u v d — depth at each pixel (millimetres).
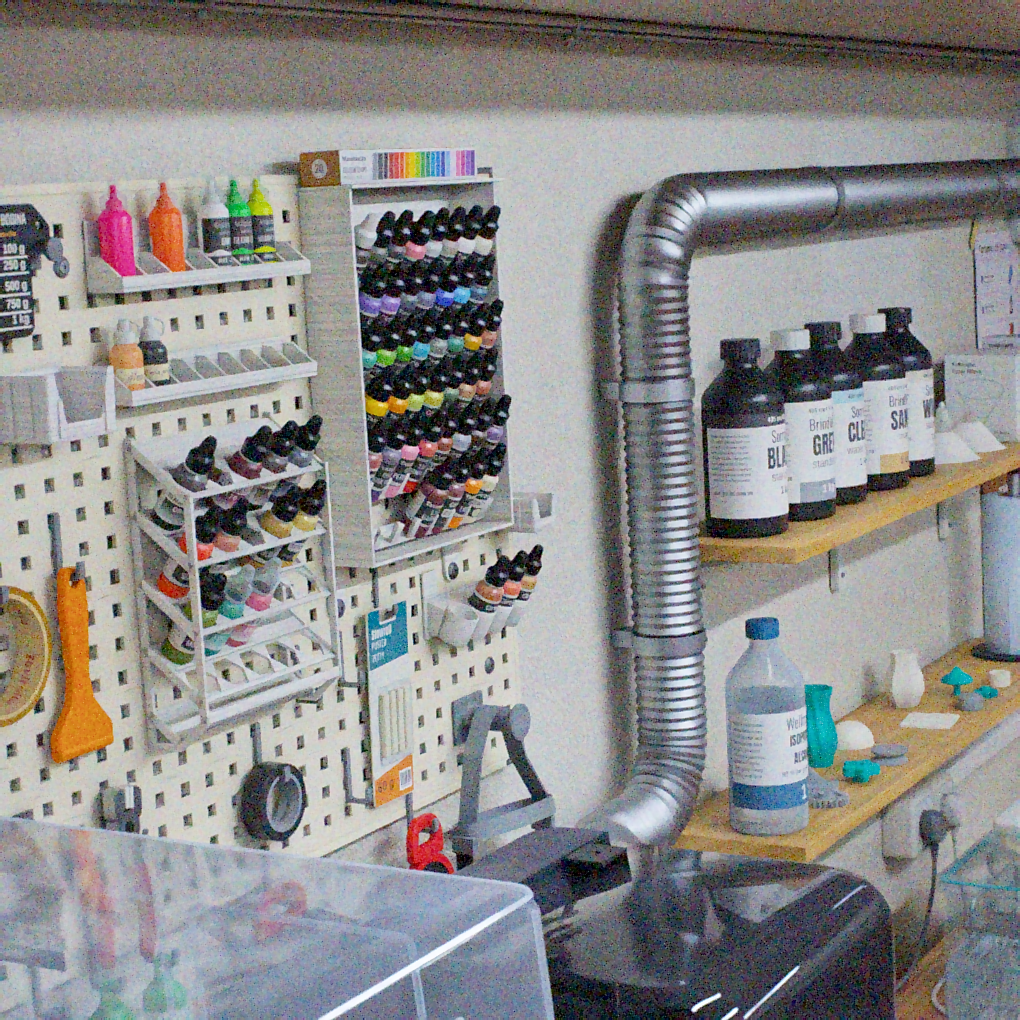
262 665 1753
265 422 1733
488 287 1960
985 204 3049
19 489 1541
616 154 2294
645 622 2258
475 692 2029
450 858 2047
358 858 1916
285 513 1675
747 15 2317
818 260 2766
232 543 1626
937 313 3148
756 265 2604
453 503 1909
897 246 3004
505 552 2076
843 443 2526
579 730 2257
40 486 1527
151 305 1624
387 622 1885
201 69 1702
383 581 1899
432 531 1920
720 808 2479
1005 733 3419
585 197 2238
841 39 2790
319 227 1771
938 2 2288
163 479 1587
